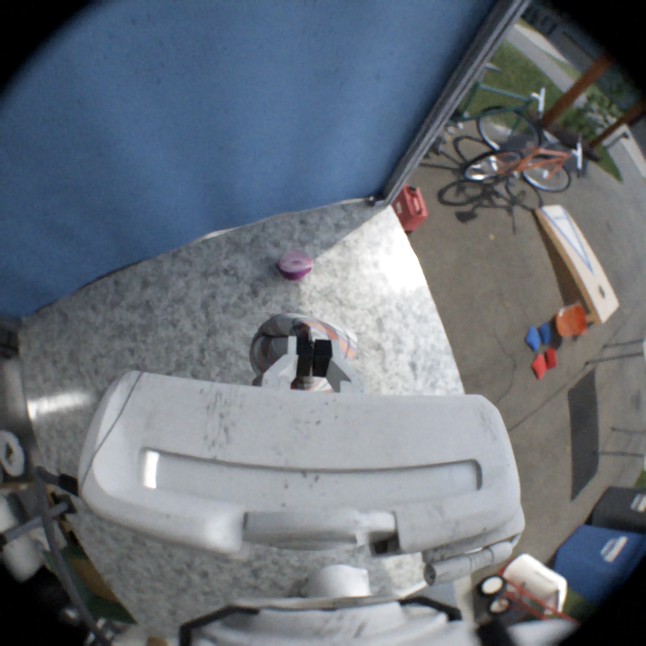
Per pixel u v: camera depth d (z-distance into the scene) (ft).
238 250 2.172
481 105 7.528
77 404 1.721
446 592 4.253
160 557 1.581
